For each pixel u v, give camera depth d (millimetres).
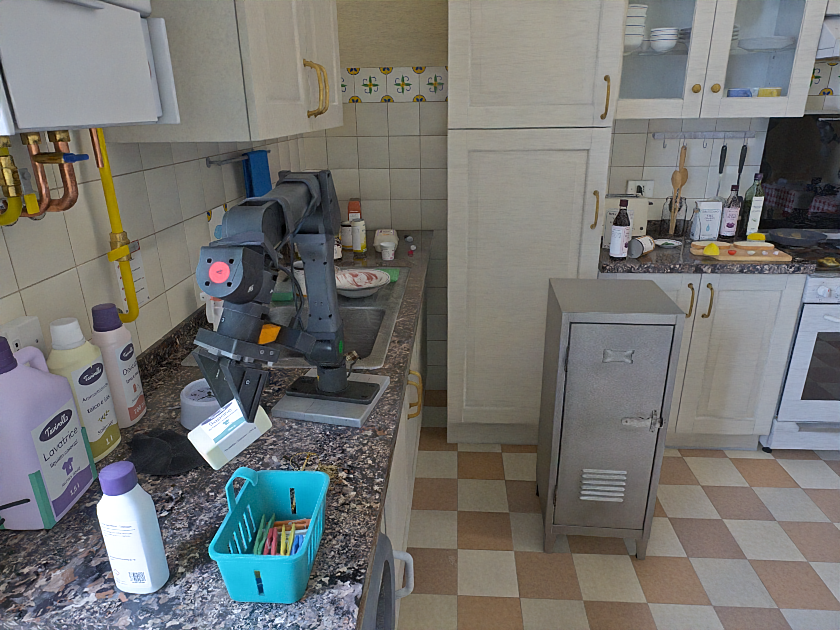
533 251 2200
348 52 2524
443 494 2266
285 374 1301
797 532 2038
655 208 2677
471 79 2002
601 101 1993
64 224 1048
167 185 1419
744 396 2361
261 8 1158
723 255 2182
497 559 1938
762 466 2408
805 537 2014
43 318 997
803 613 1716
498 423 2555
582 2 1890
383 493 914
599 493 1840
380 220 2782
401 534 1660
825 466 2402
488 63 1974
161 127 1147
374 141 2651
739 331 2262
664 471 2385
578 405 1739
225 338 721
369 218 2782
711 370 2332
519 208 2145
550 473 1836
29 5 624
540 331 2316
